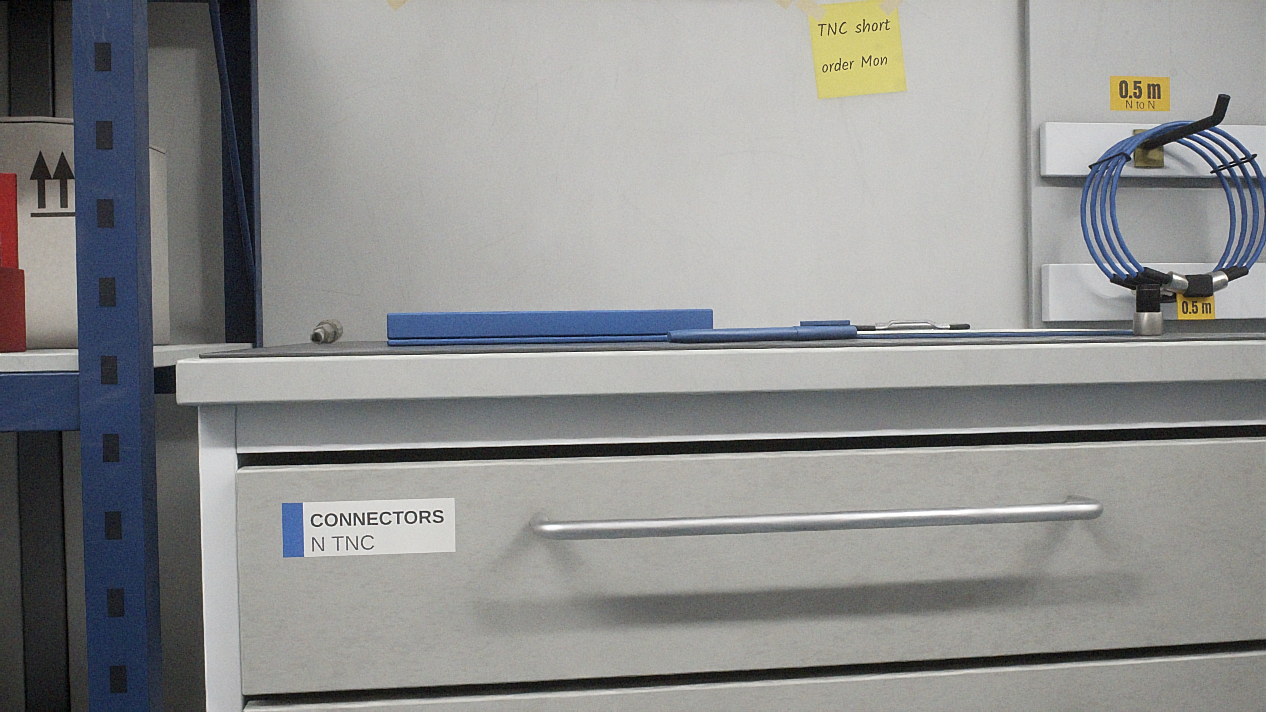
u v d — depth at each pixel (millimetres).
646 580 756
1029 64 1415
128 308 794
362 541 732
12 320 876
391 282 1341
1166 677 803
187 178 1310
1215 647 912
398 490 735
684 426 773
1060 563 791
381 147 1336
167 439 1313
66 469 1300
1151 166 1416
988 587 785
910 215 1417
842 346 773
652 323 925
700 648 761
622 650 755
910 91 1414
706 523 718
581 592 751
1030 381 782
